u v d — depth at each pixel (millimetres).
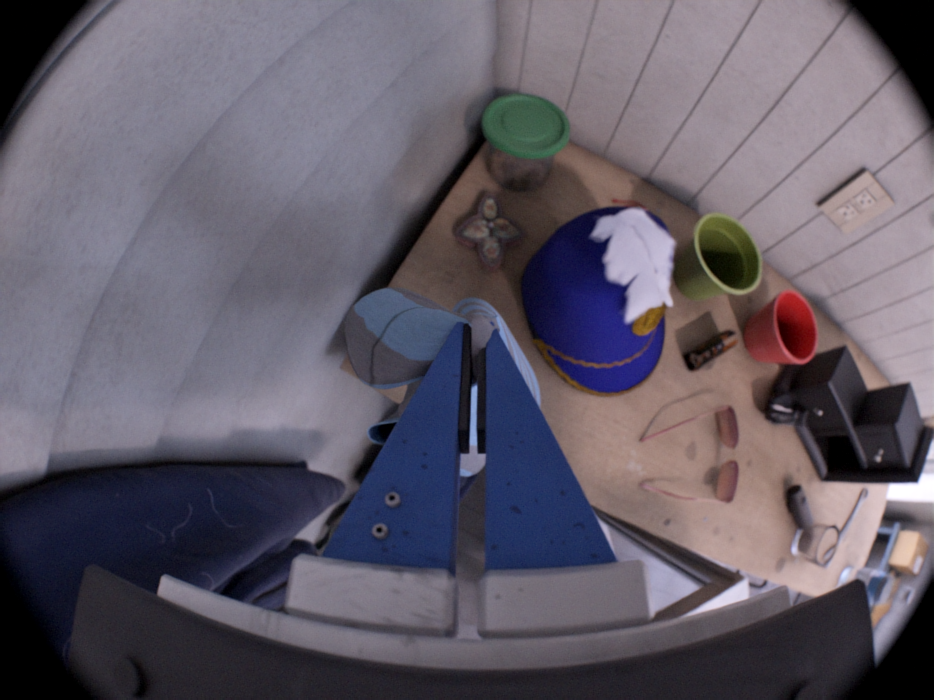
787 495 462
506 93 555
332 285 453
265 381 409
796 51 219
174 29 109
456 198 563
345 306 506
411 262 543
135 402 216
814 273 488
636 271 342
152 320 210
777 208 442
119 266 167
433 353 118
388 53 284
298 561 56
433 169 534
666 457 492
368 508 66
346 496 1154
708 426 500
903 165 209
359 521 64
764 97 306
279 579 377
